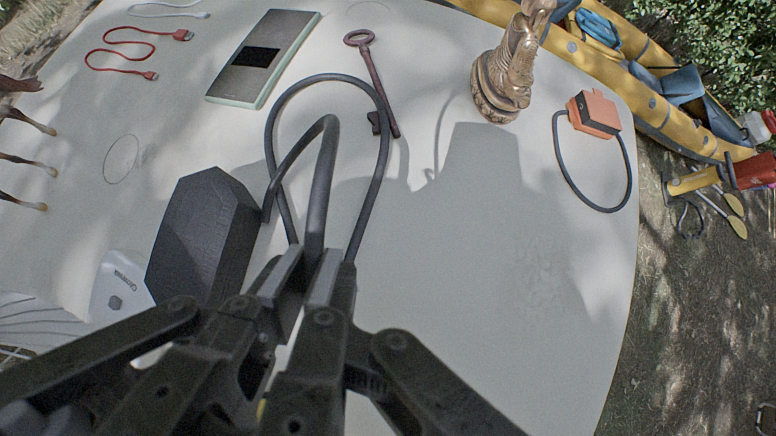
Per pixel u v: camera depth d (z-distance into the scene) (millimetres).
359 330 63
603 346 182
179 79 207
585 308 189
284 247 181
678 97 1011
